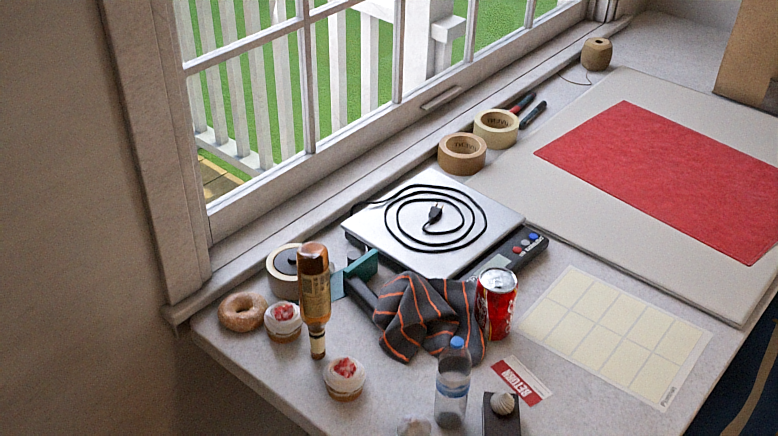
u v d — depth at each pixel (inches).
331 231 59.15
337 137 62.38
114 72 40.23
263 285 54.24
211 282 52.66
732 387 78.87
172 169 45.56
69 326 45.49
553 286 54.75
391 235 56.09
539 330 51.33
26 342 43.53
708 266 56.15
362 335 50.66
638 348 50.24
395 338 49.21
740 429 75.18
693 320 52.39
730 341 50.93
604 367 48.89
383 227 56.80
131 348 50.40
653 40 87.51
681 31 89.61
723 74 75.84
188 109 48.31
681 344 50.60
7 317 41.80
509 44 77.35
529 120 72.19
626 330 51.49
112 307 47.53
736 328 51.88
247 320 50.25
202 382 57.99
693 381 48.17
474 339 49.98
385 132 66.72
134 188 44.85
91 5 37.80
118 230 45.26
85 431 50.38
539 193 62.90
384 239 55.71
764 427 77.88
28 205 39.85
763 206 61.97
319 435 45.59
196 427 59.87
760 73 73.40
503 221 57.67
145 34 40.10
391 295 50.45
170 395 55.67
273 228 57.43
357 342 50.16
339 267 55.90
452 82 71.88
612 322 52.06
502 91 74.87
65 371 46.76
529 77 77.28
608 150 68.07
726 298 53.54
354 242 57.29
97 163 42.08
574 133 70.21
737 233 59.14
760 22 71.25
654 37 88.15
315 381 47.54
